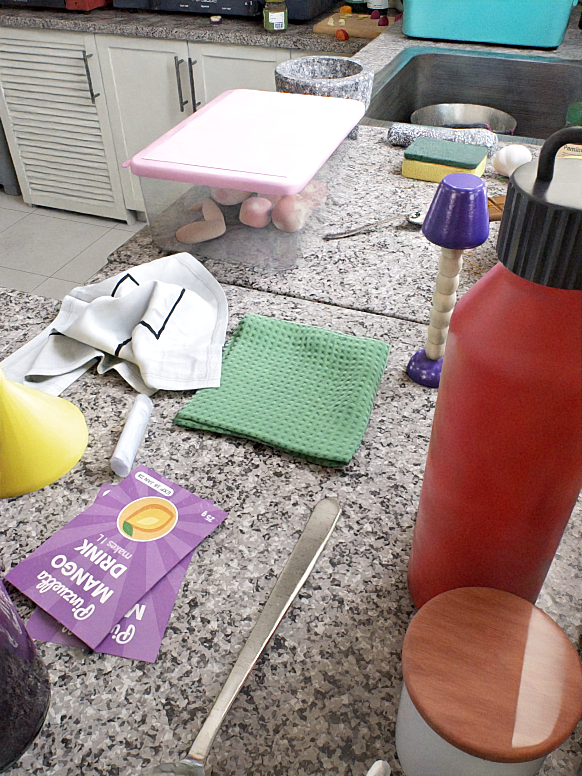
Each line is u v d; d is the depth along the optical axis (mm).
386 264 690
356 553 416
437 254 704
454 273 482
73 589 390
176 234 709
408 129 921
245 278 672
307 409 511
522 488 285
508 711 260
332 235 733
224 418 502
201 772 304
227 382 534
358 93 869
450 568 338
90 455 485
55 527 435
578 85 1271
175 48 2122
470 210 439
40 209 2788
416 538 364
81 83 2338
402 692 301
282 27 1974
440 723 257
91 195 2624
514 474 281
